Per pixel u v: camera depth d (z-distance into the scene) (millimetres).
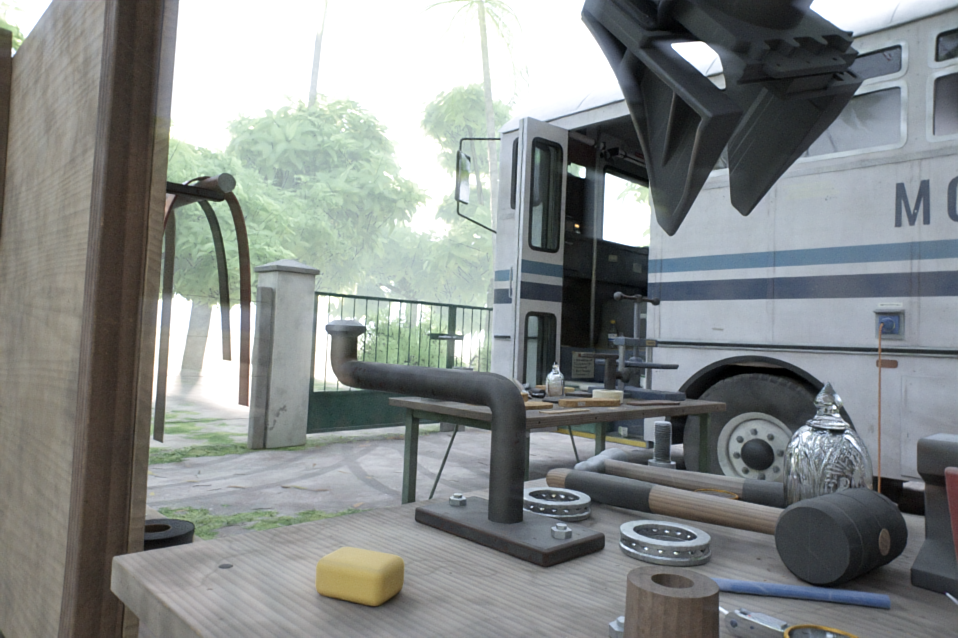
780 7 283
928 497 463
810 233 3343
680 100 297
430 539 491
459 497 548
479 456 5525
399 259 25061
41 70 1113
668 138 316
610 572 436
